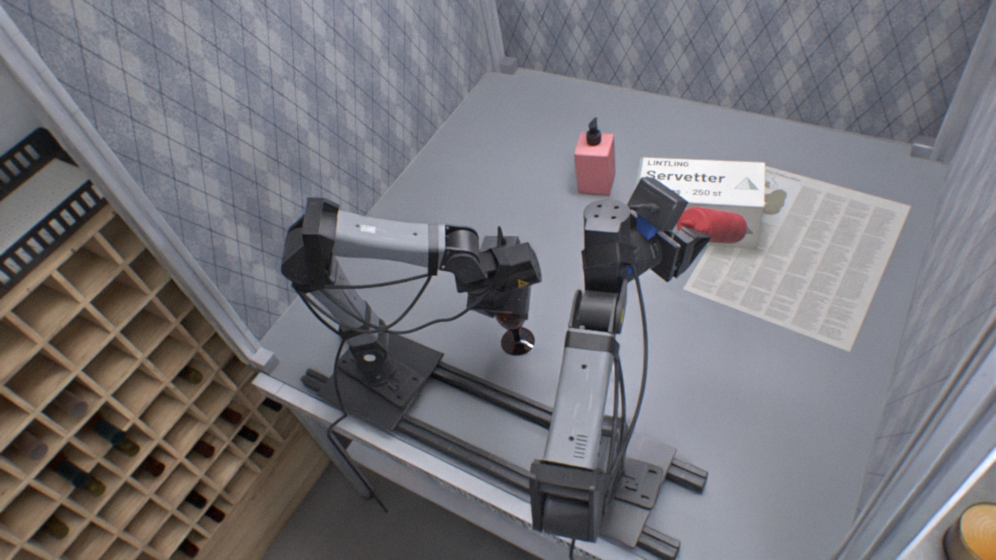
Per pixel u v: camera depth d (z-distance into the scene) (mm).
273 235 1496
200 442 1698
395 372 1395
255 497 1951
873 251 1447
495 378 1404
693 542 1148
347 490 2154
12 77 953
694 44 1699
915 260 1417
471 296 1283
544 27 1888
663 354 1376
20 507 1387
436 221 1708
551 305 1494
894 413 1080
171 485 1698
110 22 1061
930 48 1431
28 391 1314
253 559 2029
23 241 1192
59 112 997
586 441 830
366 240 1072
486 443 1319
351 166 1651
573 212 1653
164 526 1741
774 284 1436
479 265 1123
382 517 2082
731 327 1389
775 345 1349
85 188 1258
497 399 1340
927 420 572
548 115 1891
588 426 839
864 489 1122
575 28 1840
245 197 1397
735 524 1155
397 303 1567
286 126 1435
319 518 2112
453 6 1812
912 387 992
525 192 1721
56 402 1355
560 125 1857
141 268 1474
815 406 1259
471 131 1901
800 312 1385
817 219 1522
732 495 1185
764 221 1543
